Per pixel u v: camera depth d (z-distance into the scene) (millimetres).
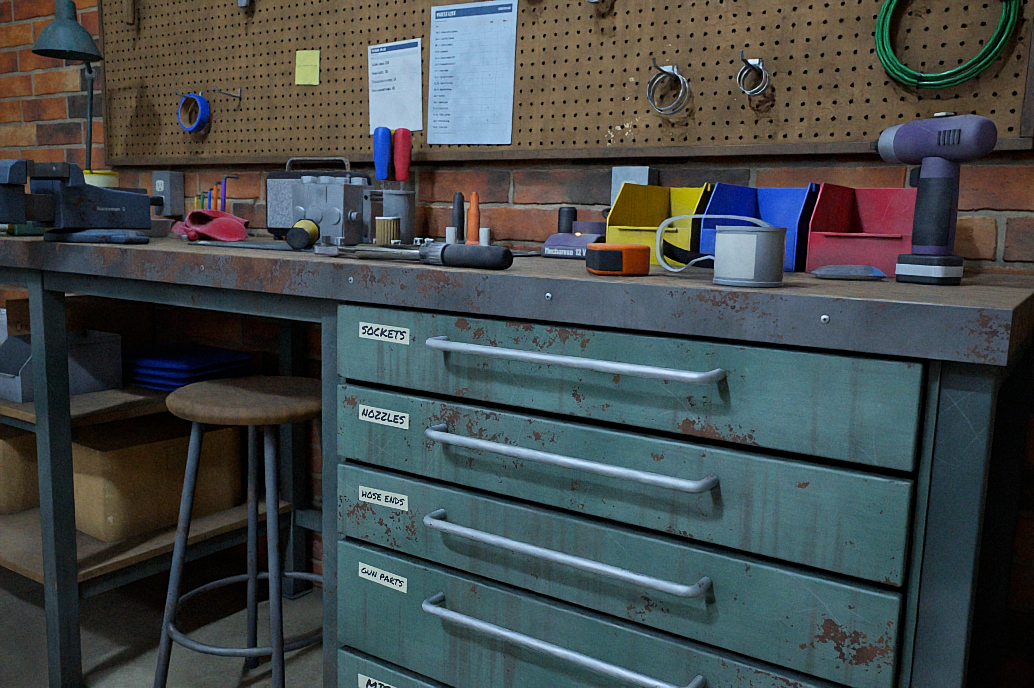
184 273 1330
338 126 2035
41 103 2741
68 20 2105
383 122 1956
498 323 1031
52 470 1671
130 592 2239
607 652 998
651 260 1338
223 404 1487
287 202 1977
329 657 1294
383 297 1115
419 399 1112
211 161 2287
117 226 1585
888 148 1059
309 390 1632
